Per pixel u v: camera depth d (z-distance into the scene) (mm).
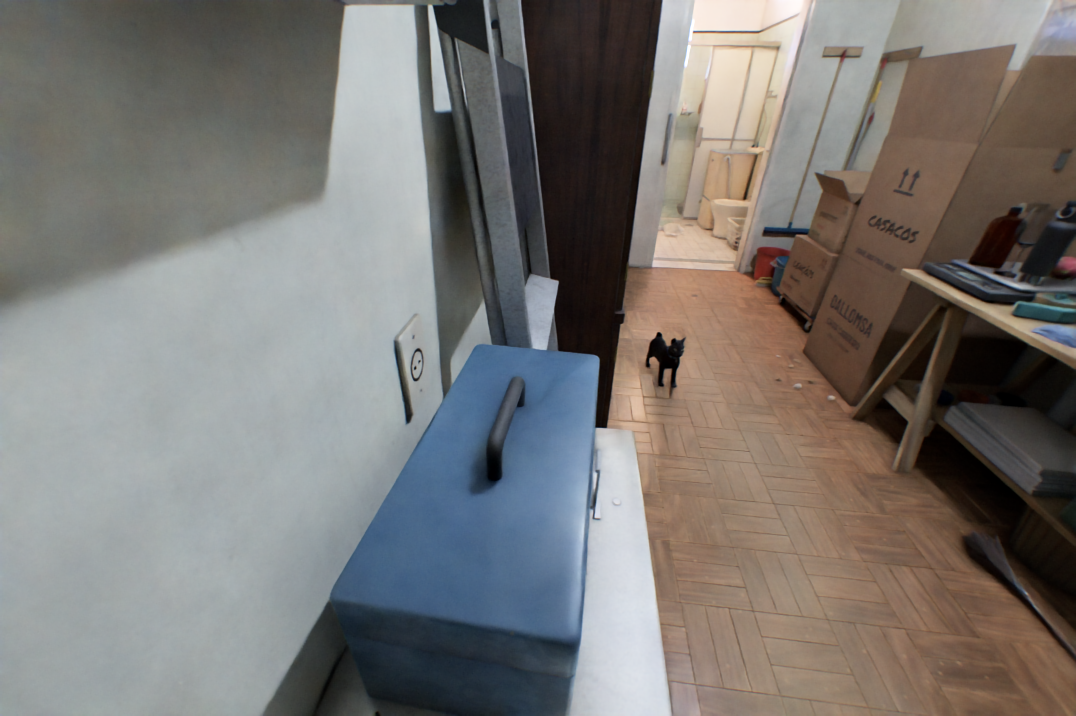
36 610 176
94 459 193
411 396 554
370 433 463
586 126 982
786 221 3617
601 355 1283
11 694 169
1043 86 1413
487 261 678
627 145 992
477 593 319
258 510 300
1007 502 1618
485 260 676
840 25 2945
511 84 713
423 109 547
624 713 389
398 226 497
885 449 1861
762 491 1644
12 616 168
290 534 338
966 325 1863
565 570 336
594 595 483
